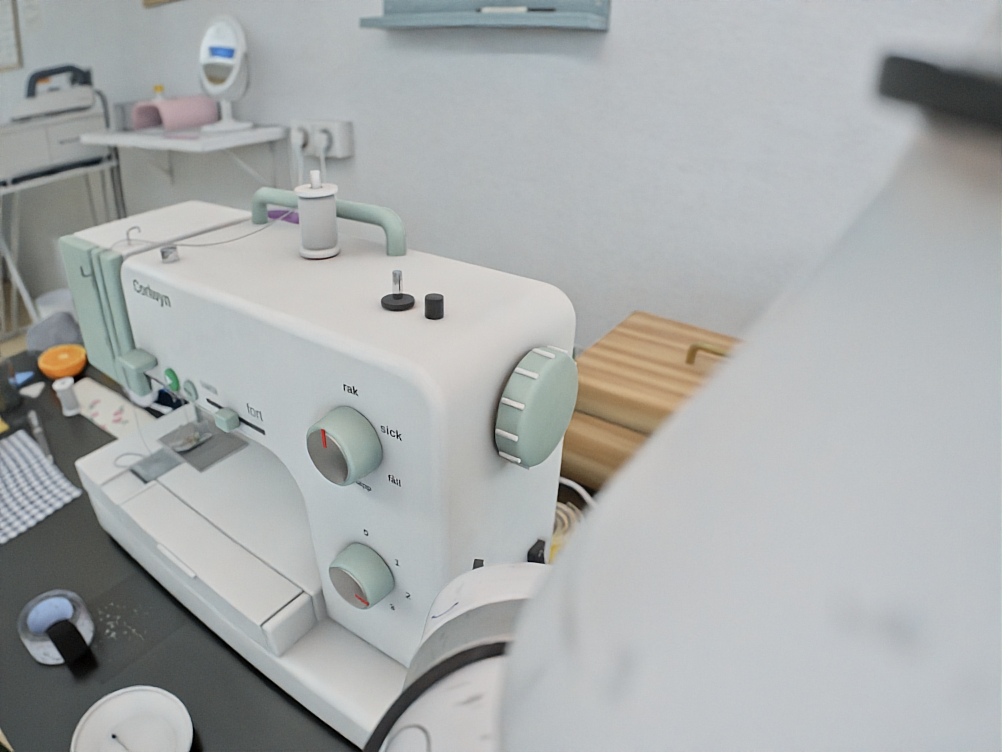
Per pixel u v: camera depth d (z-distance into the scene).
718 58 0.804
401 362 0.268
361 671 0.382
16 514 0.546
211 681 0.418
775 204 0.848
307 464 0.342
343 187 1.305
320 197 0.365
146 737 0.365
